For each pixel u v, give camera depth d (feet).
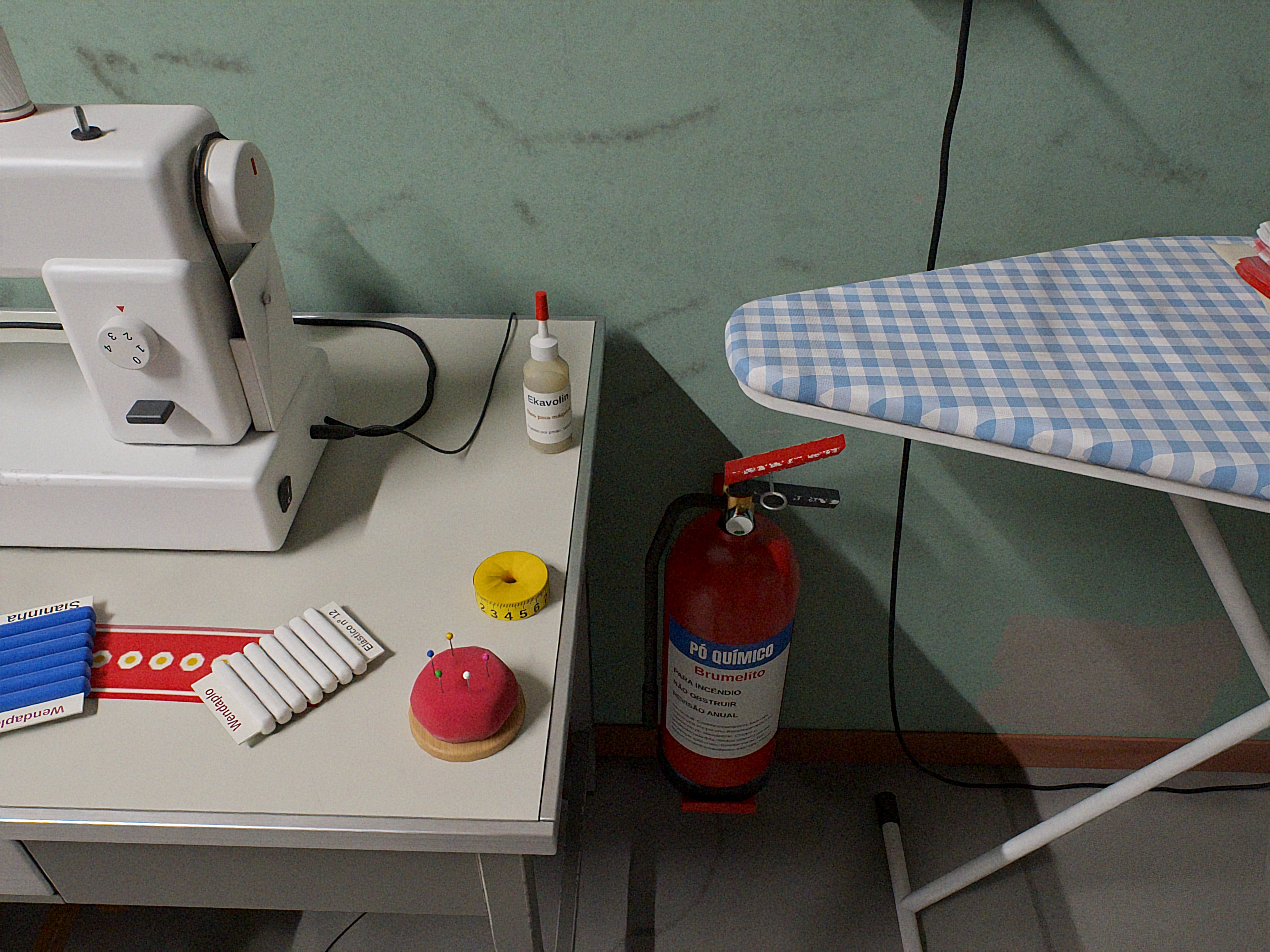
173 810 1.827
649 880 4.276
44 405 2.379
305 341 3.058
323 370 2.565
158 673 2.067
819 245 3.069
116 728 1.964
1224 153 2.849
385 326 3.101
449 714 1.859
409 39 2.720
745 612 3.322
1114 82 2.734
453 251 3.120
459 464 2.597
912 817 4.505
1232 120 2.790
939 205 2.555
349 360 2.976
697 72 2.752
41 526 2.268
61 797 1.846
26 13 2.707
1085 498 3.678
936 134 2.840
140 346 2.021
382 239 3.101
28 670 2.024
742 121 2.834
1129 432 2.054
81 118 1.892
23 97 1.989
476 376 2.910
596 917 4.152
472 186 2.982
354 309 3.264
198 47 2.750
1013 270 2.588
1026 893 4.230
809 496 3.265
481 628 2.163
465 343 3.048
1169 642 4.160
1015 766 4.706
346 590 2.250
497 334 3.088
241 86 2.815
